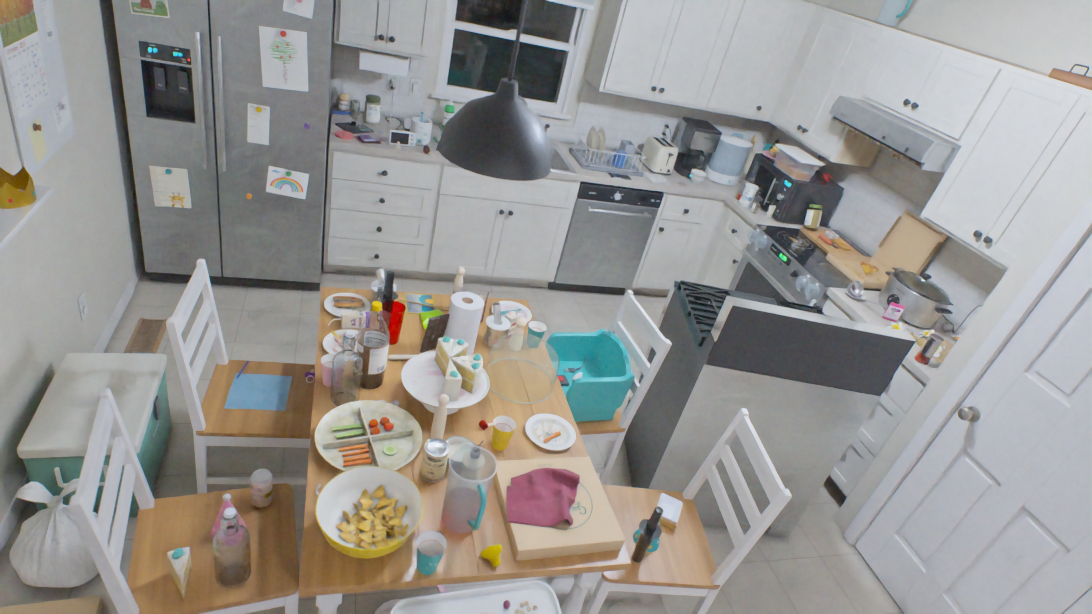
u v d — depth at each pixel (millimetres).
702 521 3031
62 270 2612
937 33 3634
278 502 2102
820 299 3498
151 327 3333
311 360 3407
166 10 2905
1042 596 2349
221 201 3444
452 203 3979
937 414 2759
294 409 2462
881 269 3822
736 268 4270
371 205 3862
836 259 3726
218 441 2326
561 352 2918
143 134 3171
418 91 4130
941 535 2736
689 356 2705
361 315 2471
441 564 1710
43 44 2319
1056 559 2321
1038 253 2421
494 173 1652
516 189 4038
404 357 2374
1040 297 2406
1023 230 2816
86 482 1501
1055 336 2360
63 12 2500
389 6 3821
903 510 2912
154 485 2557
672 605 2651
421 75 4084
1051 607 2319
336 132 3681
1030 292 2425
